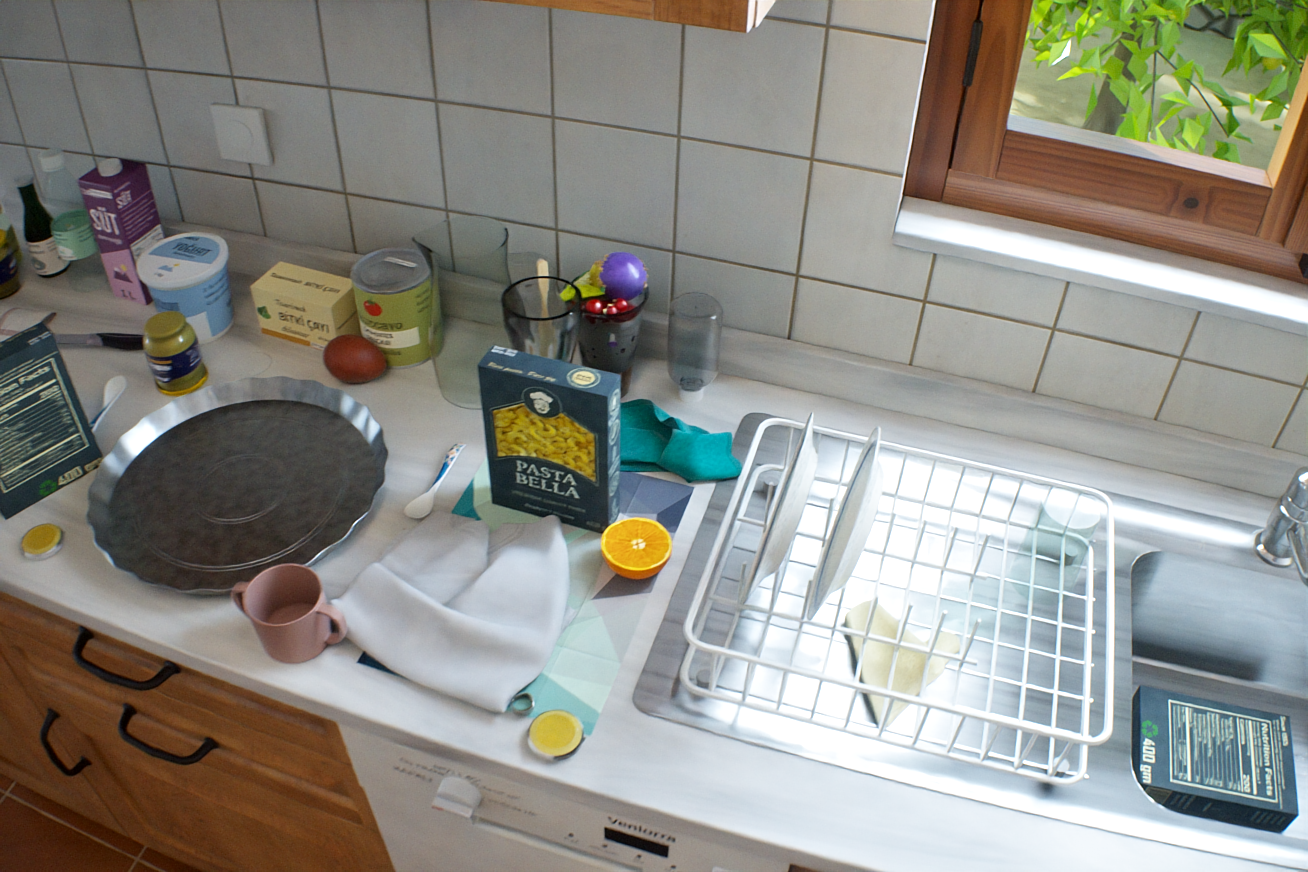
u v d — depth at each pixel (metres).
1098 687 0.958
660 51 1.084
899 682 0.954
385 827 1.112
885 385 1.242
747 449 1.204
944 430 1.239
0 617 1.189
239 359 1.316
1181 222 1.083
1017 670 0.974
